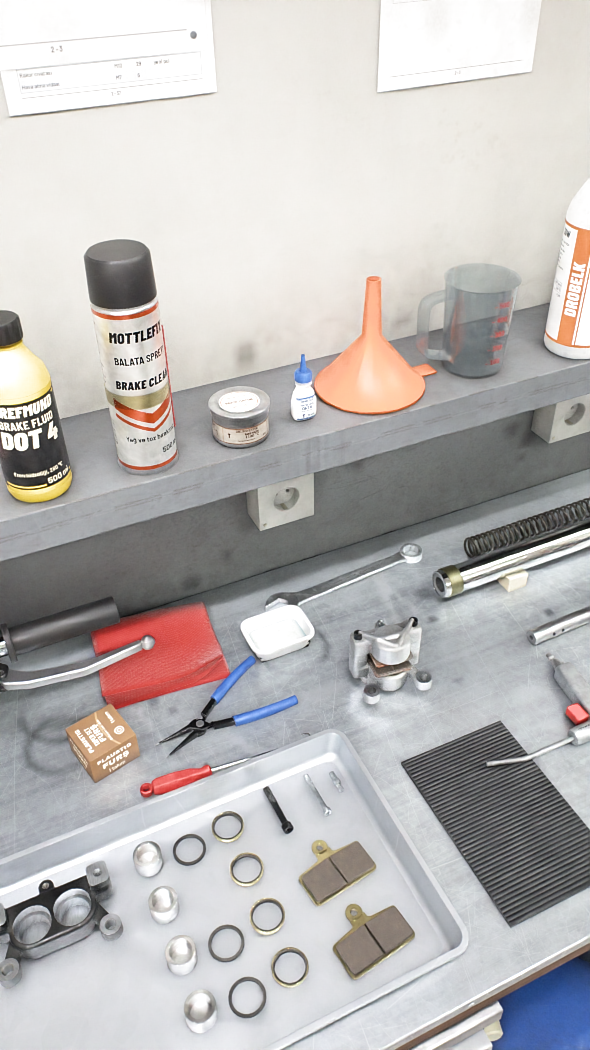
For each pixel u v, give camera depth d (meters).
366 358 1.008
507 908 0.880
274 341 1.080
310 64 0.906
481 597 1.248
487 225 1.120
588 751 1.034
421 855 0.931
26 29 0.777
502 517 1.396
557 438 1.354
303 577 1.289
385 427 0.972
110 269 0.777
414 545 1.324
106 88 0.833
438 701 1.098
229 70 0.874
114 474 0.920
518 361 1.105
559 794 0.984
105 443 0.969
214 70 0.866
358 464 1.264
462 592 1.257
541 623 1.204
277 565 1.311
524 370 1.085
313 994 0.821
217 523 1.211
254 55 0.877
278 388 1.061
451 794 0.986
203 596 1.260
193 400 1.041
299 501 1.192
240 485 0.929
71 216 0.888
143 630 1.177
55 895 0.867
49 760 1.037
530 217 1.143
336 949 0.844
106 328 0.815
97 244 0.808
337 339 1.120
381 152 0.997
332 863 0.918
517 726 1.065
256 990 0.824
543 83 1.038
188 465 0.931
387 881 0.908
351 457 0.976
